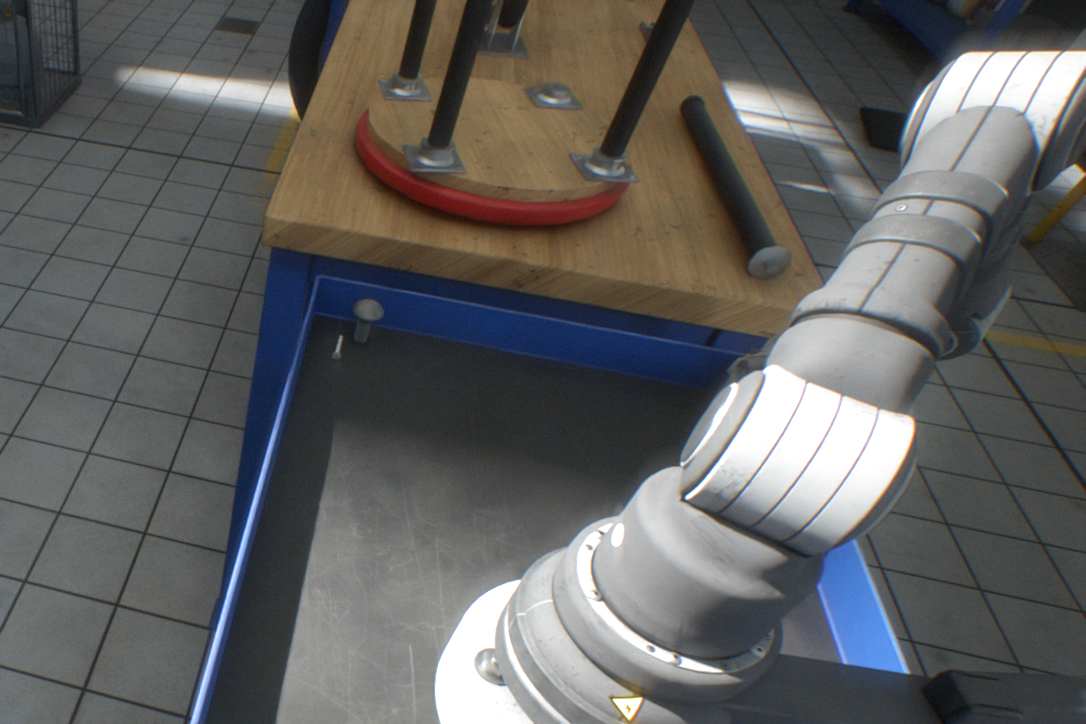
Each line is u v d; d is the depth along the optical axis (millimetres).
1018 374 2259
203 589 1634
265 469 624
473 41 790
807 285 843
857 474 315
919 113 369
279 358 1068
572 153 920
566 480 693
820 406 325
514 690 471
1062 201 2684
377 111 976
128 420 1966
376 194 936
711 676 394
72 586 1625
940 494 1917
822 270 2596
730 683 393
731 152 1059
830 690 420
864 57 4013
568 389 778
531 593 468
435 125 857
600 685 422
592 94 1174
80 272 2396
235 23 3940
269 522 646
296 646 568
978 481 1954
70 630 1554
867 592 575
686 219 929
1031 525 1863
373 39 1290
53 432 1925
